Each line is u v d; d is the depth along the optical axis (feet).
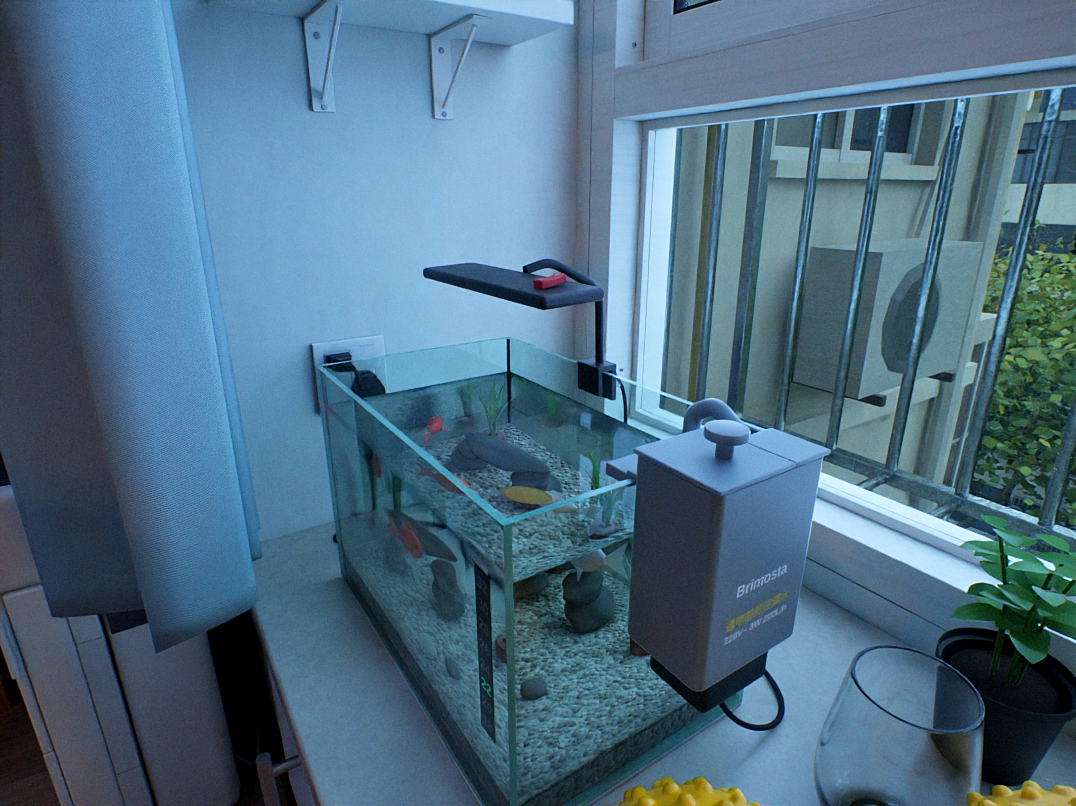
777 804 1.378
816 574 2.108
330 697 1.679
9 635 2.165
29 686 2.244
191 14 1.878
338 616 2.000
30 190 1.365
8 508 2.063
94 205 1.285
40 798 2.958
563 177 2.766
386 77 2.240
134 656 2.418
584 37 2.590
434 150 2.410
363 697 1.679
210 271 1.686
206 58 1.929
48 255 1.412
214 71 1.950
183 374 1.477
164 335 1.430
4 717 3.419
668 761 1.486
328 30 2.096
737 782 1.431
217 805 2.792
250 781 3.053
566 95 2.664
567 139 2.725
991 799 1.021
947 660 1.548
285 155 2.126
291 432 2.396
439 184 2.458
